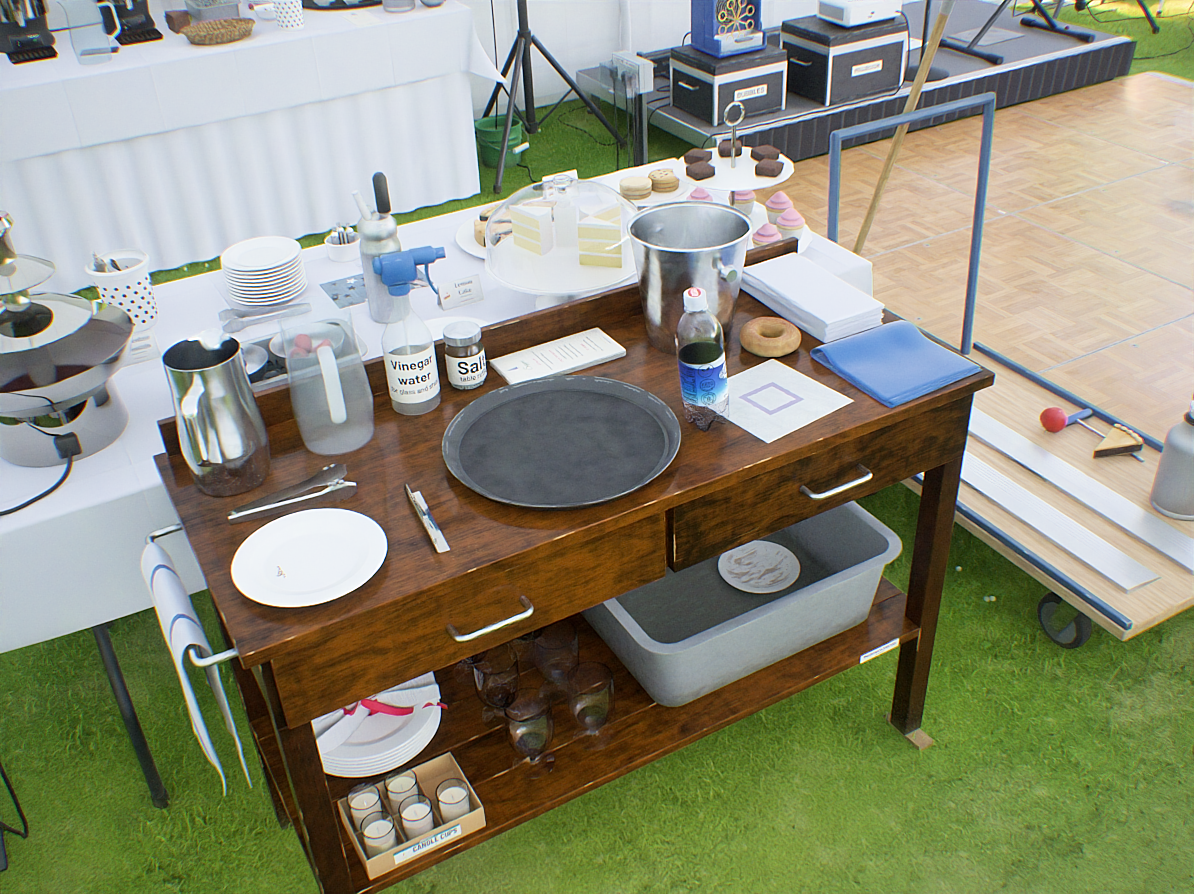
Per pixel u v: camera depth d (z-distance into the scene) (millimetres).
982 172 2952
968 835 2151
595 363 1973
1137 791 2216
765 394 1867
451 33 4476
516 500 1650
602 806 2244
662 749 1967
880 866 2096
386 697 1989
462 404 1885
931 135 5232
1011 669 2496
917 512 2964
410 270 1754
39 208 4058
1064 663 2502
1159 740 2317
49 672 2622
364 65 4366
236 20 4282
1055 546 2517
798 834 2170
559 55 5717
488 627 1564
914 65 5385
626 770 1944
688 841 2168
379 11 4479
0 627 1878
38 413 1876
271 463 1767
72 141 3999
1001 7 5529
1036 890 2050
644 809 2234
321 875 1700
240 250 2418
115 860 2191
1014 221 4410
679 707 2044
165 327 2334
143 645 2682
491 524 1615
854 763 2303
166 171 4221
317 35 4230
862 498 3025
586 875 2117
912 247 4258
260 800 2293
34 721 2498
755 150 2447
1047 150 5012
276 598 1478
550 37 5647
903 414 1824
